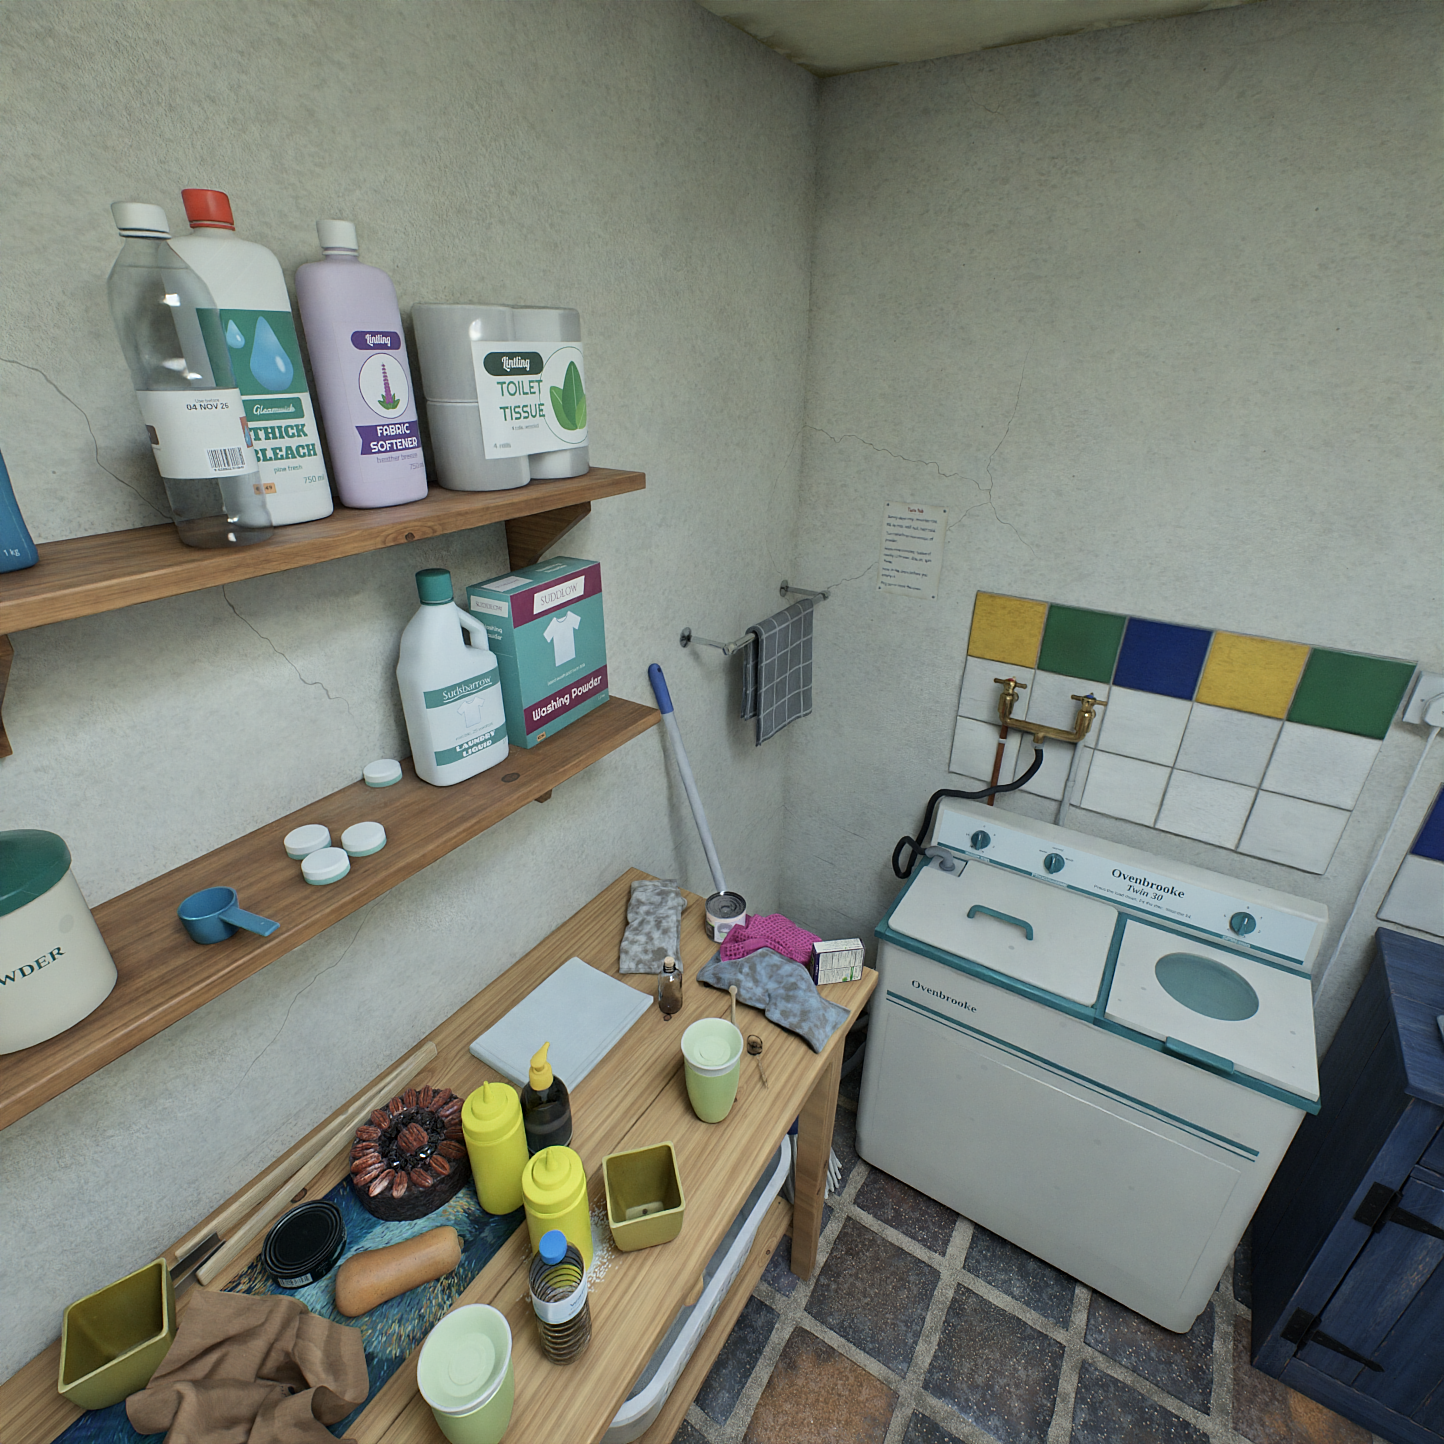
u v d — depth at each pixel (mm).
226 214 634
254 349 662
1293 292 1229
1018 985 1435
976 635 1709
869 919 2200
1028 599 1624
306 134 754
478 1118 892
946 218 1450
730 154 1306
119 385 678
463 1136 984
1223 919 1525
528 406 900
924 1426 1446
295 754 903
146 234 557
